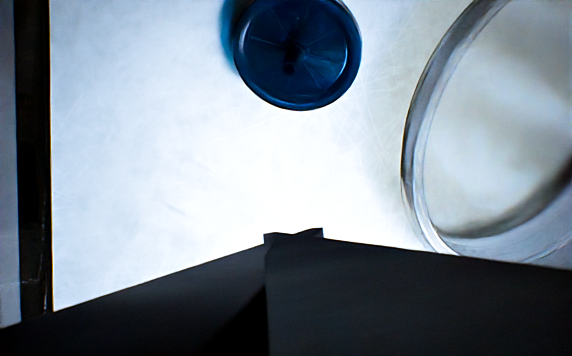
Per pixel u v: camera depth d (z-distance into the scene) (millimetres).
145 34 193
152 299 53
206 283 58
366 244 65
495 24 247
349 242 68
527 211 298
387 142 248
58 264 210
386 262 54
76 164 199
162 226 221
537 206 299
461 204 277
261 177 230
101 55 190
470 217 283
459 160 267
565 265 328
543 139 283
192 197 221
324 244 70
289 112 224
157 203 216
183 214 222
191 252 230
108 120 198
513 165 282
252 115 219
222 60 206
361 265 55
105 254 216
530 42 258
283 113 223
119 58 192
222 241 233
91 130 197
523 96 268
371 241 264
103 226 211
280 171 232
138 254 221
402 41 232
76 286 216
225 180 224
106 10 185
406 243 273
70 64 187
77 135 196
